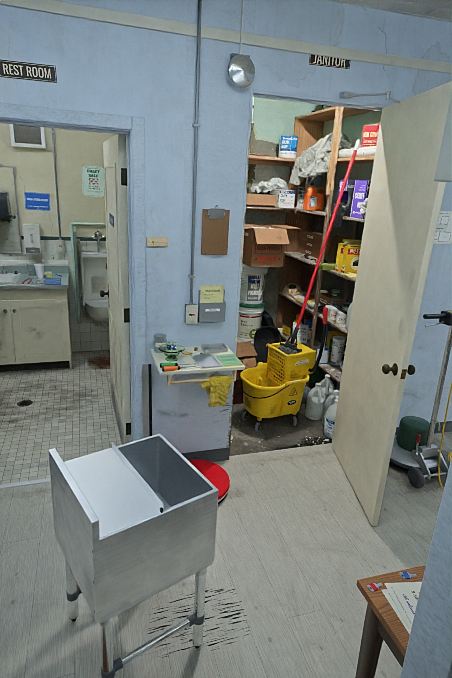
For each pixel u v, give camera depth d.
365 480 2.743
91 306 4.568
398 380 2.346
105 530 1.447
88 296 4.776
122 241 2.647
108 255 3.390
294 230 4.699
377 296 2.650
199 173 2.505
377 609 1.257
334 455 3.319
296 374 3.549
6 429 3.413
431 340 3.381
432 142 2.096
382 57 2.584
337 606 2.138
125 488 1.643
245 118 2.483
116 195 2.669
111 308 3.423
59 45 2.138
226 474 2.920
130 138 2.347
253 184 4.440
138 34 2.215
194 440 3.058
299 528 2.598
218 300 2.766
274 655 1.904
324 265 3.826
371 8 2.493
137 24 2.191
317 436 3.555
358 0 2.406
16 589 2.134
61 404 3.819
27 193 4.331
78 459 1.794
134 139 2.344
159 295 2.661
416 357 3.392
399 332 2.352
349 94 2.558
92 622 1.997
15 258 4.484
